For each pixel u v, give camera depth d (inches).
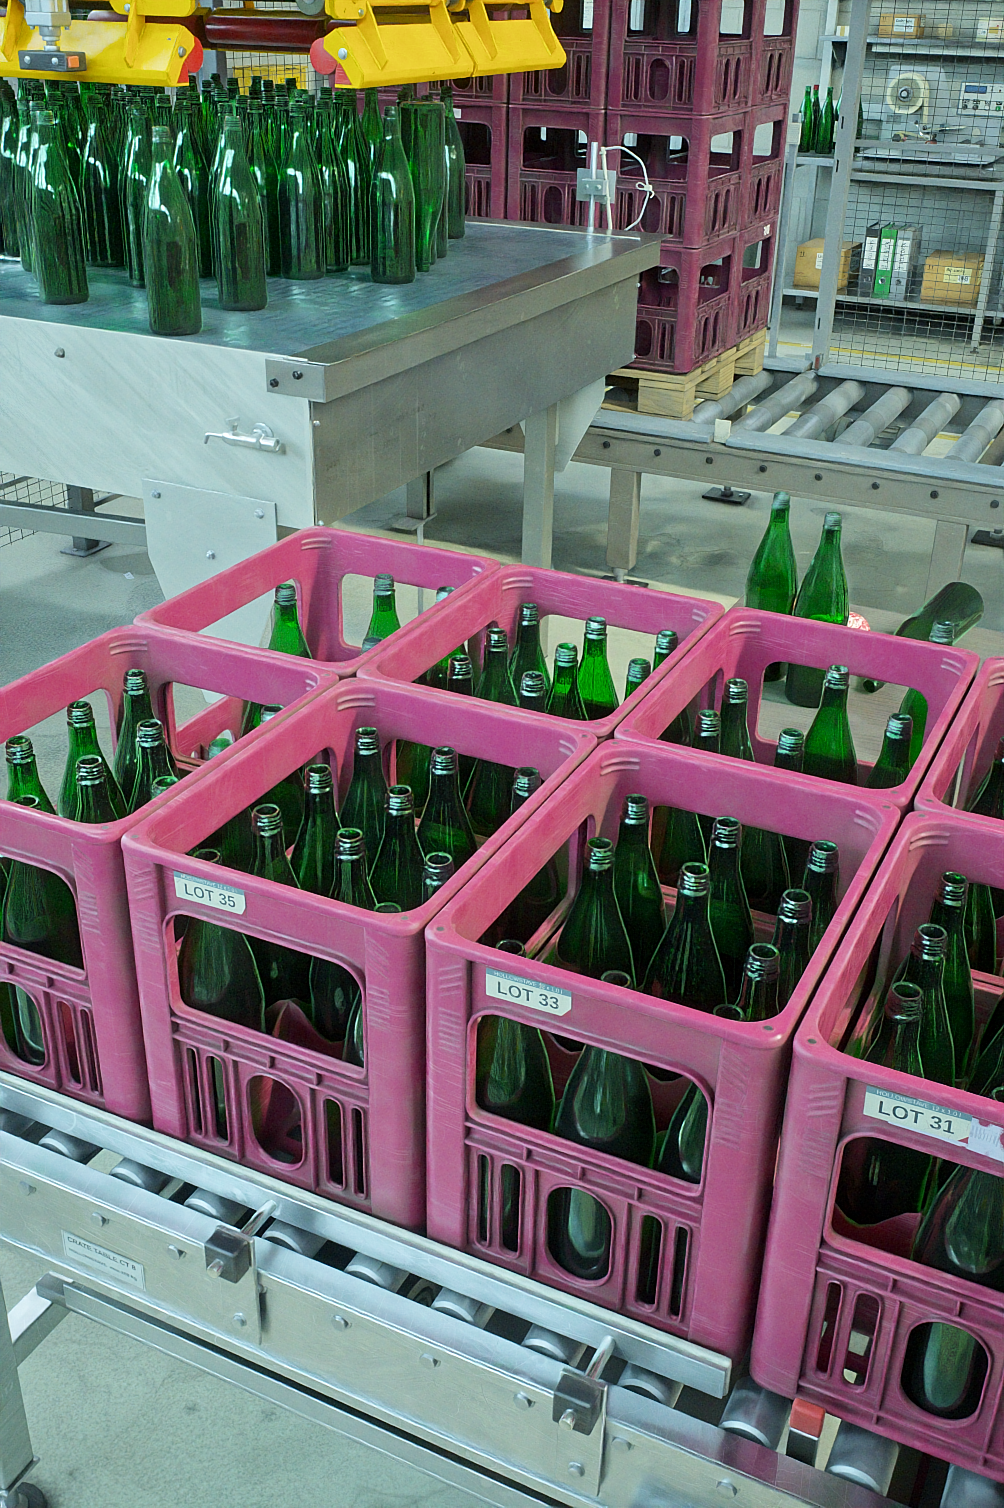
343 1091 52.12
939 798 59.21
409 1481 74.03
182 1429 76.40
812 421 178.47
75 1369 79.53
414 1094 50.69
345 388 92.67
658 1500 48.74
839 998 46.53
